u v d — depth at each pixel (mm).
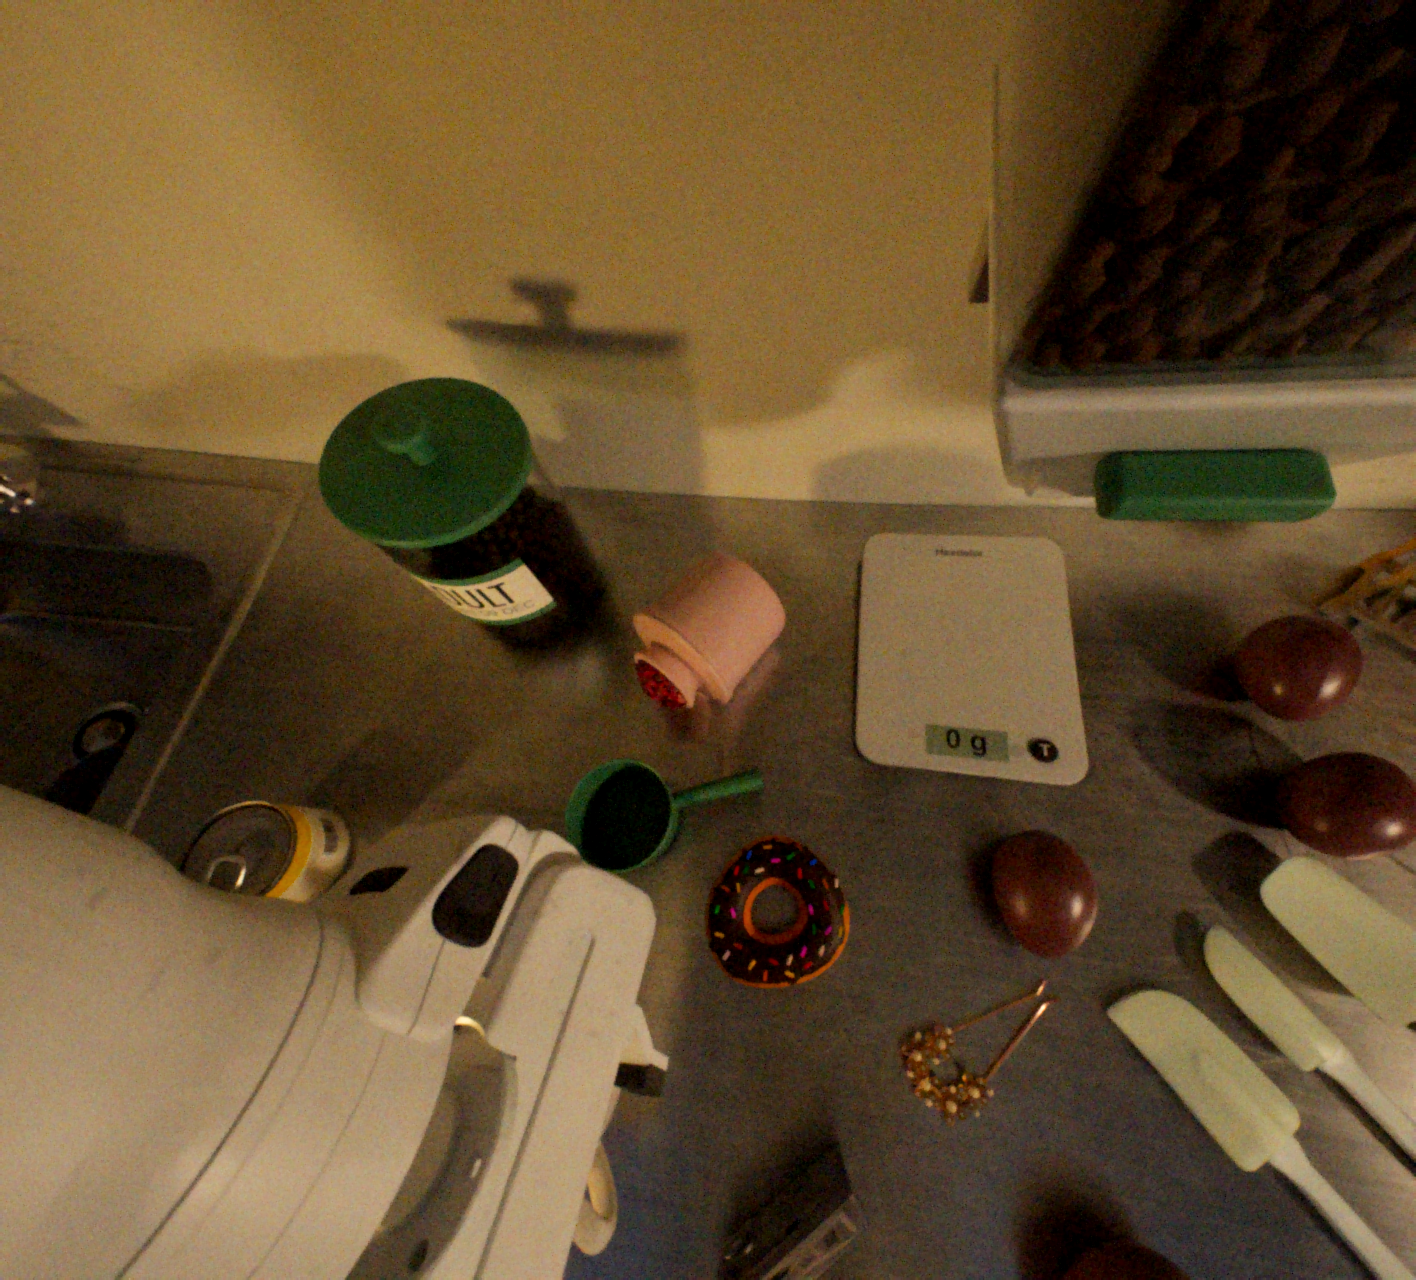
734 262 363
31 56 329
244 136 346
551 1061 220
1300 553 505
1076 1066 385
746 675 499
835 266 359
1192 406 185
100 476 623
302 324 456
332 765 495
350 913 185
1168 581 504
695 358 428
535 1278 199
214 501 604
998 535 533
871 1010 401
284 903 163
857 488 541
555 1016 226
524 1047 210
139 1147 117
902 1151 375
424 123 324
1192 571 506
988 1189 367
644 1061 270
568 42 287
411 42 296
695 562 547
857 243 346
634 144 317
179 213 394
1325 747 447
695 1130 385
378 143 337
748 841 446
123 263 435
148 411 582
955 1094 378
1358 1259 349
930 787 452
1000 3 261
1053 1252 356
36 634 763
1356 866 418
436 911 176
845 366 420
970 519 542
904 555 512
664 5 272
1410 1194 358
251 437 595
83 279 453
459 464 379
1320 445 214
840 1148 371
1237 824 431
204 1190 122
